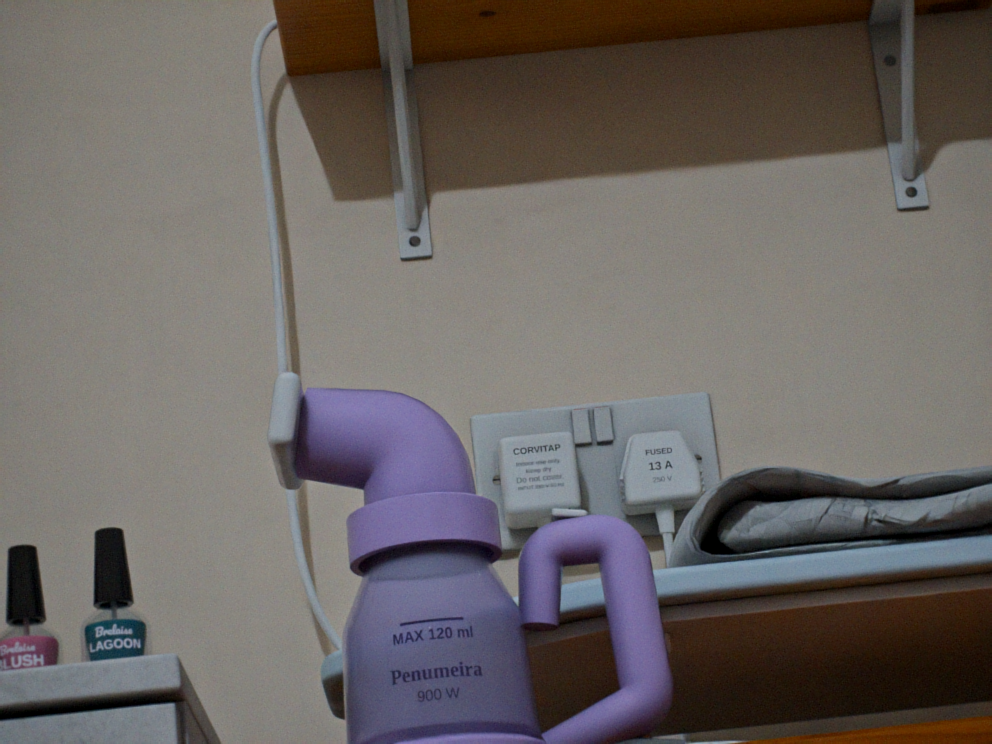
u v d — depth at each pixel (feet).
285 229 5.920
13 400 5.802
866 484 4.559
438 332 5.850
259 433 5.781
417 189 5.935
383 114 6.002
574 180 5.956
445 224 5.924
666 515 5.639
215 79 6.027
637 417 5.761
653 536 5.714
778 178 5.958
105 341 5.842
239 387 5.811
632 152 5.976
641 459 5.642
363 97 6.014
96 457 5.764
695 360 5.832
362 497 5.739
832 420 5.792
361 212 5.932
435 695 4.082
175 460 5.762
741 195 5.946
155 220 5.926
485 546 4.249
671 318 5.860
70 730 4.259
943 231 5.922
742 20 5.999
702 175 5.960
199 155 5.972
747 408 5.799
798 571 4.499
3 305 5.866
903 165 5.929
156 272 5.889
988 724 4.048
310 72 6.012
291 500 5.590
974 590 4.536
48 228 5.920
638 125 5.995
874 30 6.051
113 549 4.451
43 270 5.890
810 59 6.044
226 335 5.847
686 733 5.369
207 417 5.791
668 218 5.930
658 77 6.030
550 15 5.878
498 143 5.982
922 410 5.799
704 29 6.020
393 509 4.205
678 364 5.829
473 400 5.804
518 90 6.020
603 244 5.911
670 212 5.934
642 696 4.186
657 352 5.837
